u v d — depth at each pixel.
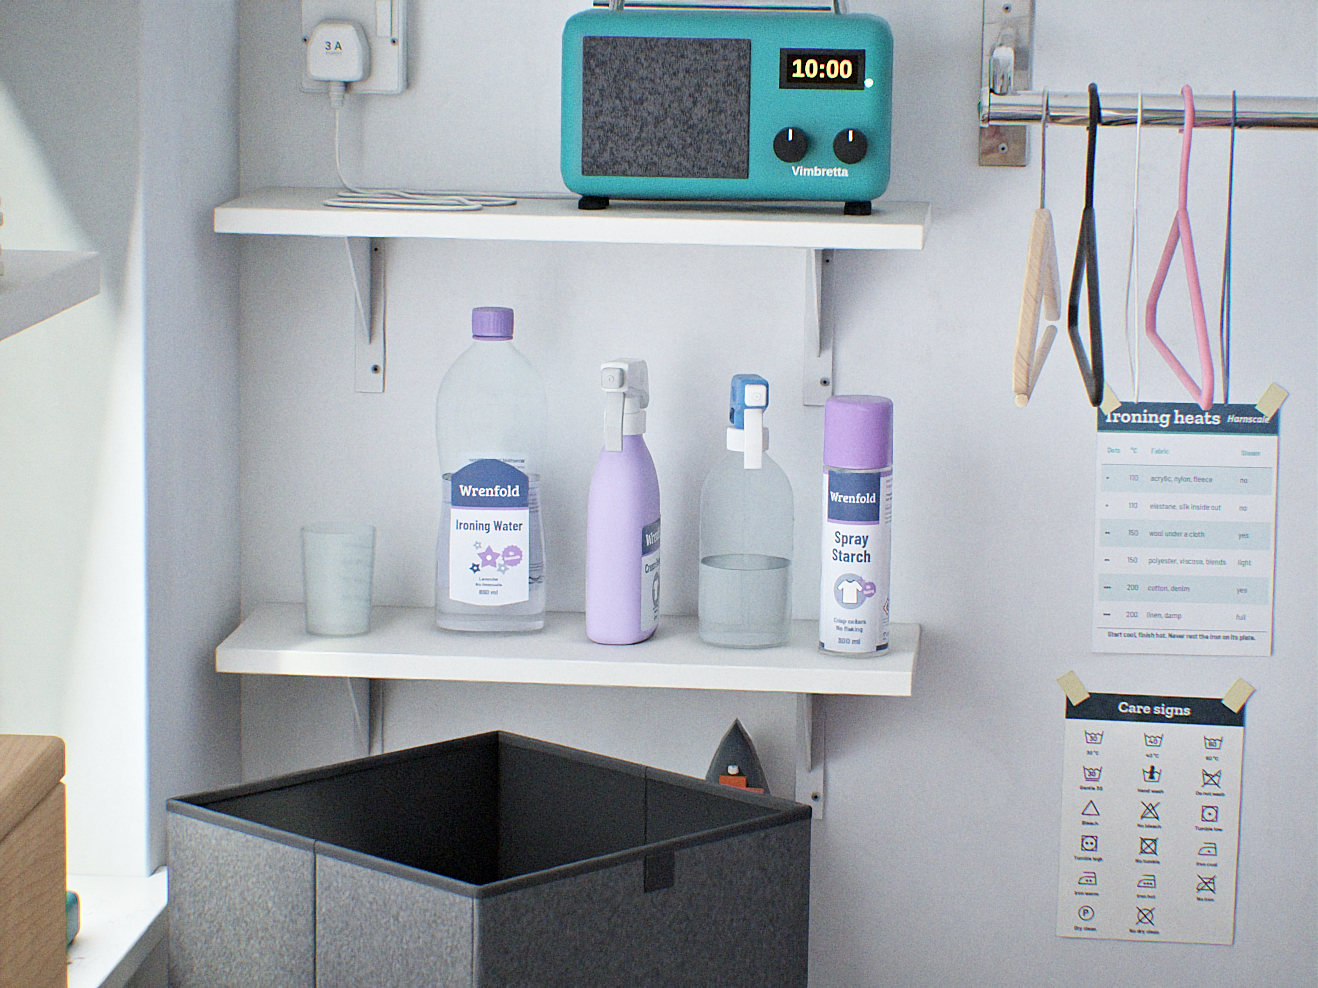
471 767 3.027
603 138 3.084
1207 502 3.246
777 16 3.079
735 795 2.871
